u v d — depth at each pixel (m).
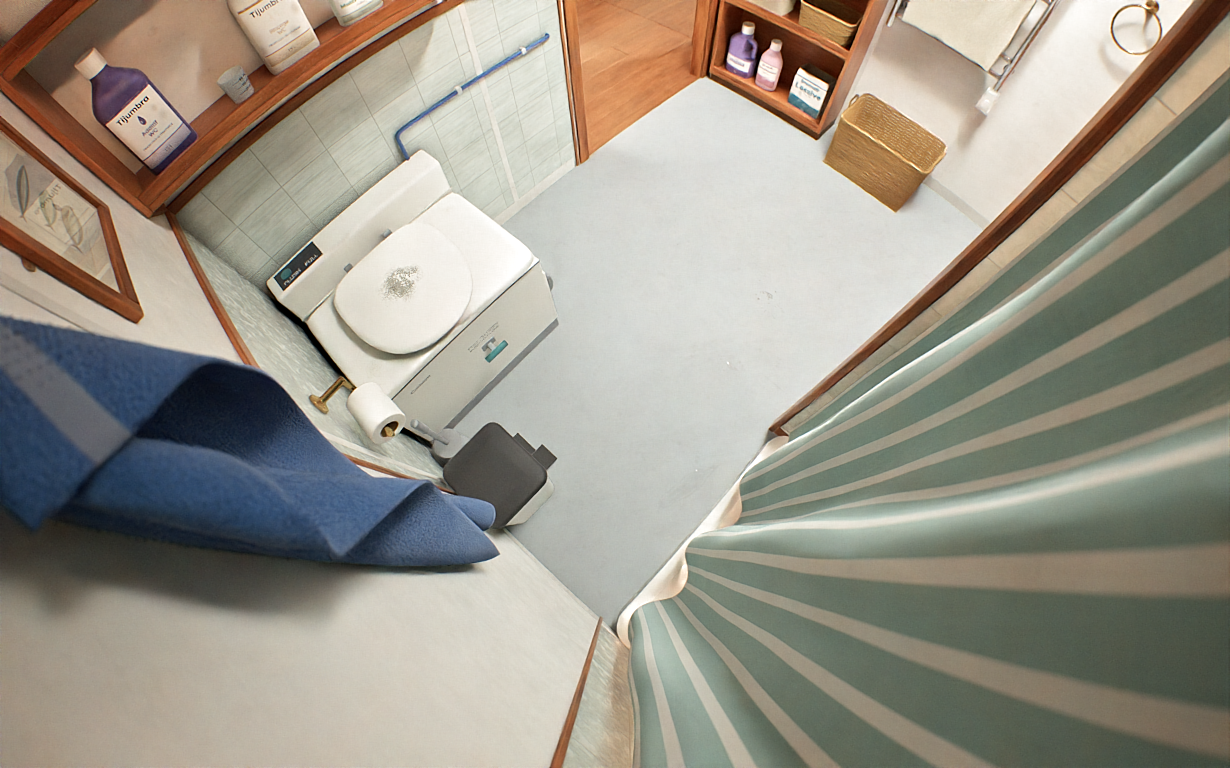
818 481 0.768
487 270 1.227
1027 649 0.143
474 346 1.306
